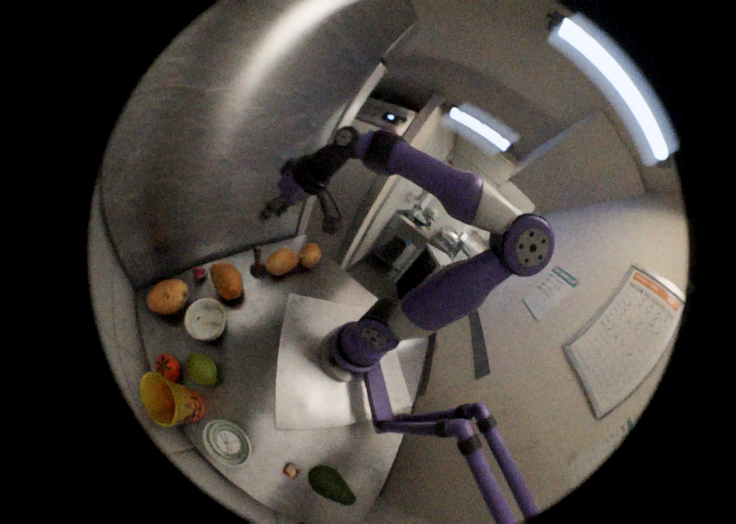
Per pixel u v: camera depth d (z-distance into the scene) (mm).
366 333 199
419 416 145
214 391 86
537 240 92
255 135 203
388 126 1052
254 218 352
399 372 350
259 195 323
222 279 214
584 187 333
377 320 196
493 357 556
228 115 118
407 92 908
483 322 839
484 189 111
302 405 173
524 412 208
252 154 230
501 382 402
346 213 1444
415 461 288
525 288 665
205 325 152
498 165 1660
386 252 2422
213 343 149
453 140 1810
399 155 141
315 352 285
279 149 285
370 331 194
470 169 2652
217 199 210
